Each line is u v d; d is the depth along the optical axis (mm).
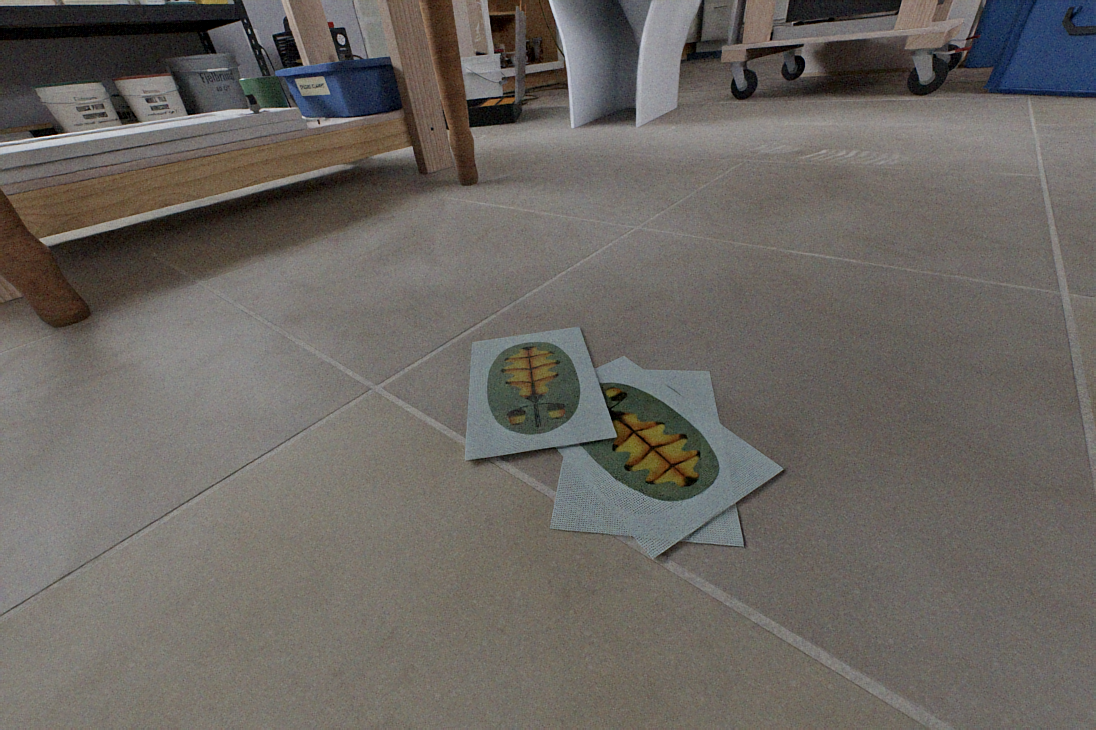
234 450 343
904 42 1956
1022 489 255
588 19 1526
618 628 214
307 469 320
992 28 1795
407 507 284
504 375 388
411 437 337
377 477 307
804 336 399
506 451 316
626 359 391
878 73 2045
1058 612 203
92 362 478
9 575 270
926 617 206
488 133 1613
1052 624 199
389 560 255
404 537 266
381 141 1043
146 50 2107
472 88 2296
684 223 664
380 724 192
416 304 522
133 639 231
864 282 469
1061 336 366
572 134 1425
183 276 672
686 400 341
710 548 243
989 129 973
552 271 564
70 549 281
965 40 1717
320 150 948
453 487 294
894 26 1423
